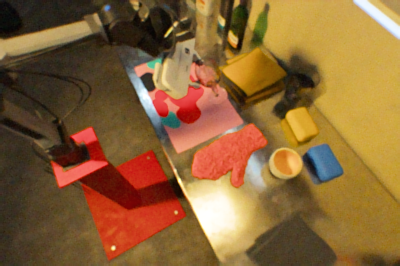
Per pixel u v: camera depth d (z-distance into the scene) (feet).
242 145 2.425
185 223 4.867
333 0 2.041
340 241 2.111
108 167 3.115
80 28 1.439
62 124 2.193
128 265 4.511
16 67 1.387
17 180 5.173
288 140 2.538
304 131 2.423
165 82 1.749
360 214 2.217
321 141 2.542
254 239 2.088
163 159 5.463
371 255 2.068
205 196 2.260
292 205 2.240
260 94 2.728
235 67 2.788
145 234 4.720
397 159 2.111
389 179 2.268
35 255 4.552
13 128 1.740
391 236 2.140
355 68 2.113
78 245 4.642
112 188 3.472
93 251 4.602
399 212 2.234
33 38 1.373
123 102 6.113
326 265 1.939
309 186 2.324
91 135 2.697
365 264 2.036
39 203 4.972
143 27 1.586
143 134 5.728
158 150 5.557
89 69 6.561
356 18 1.929
